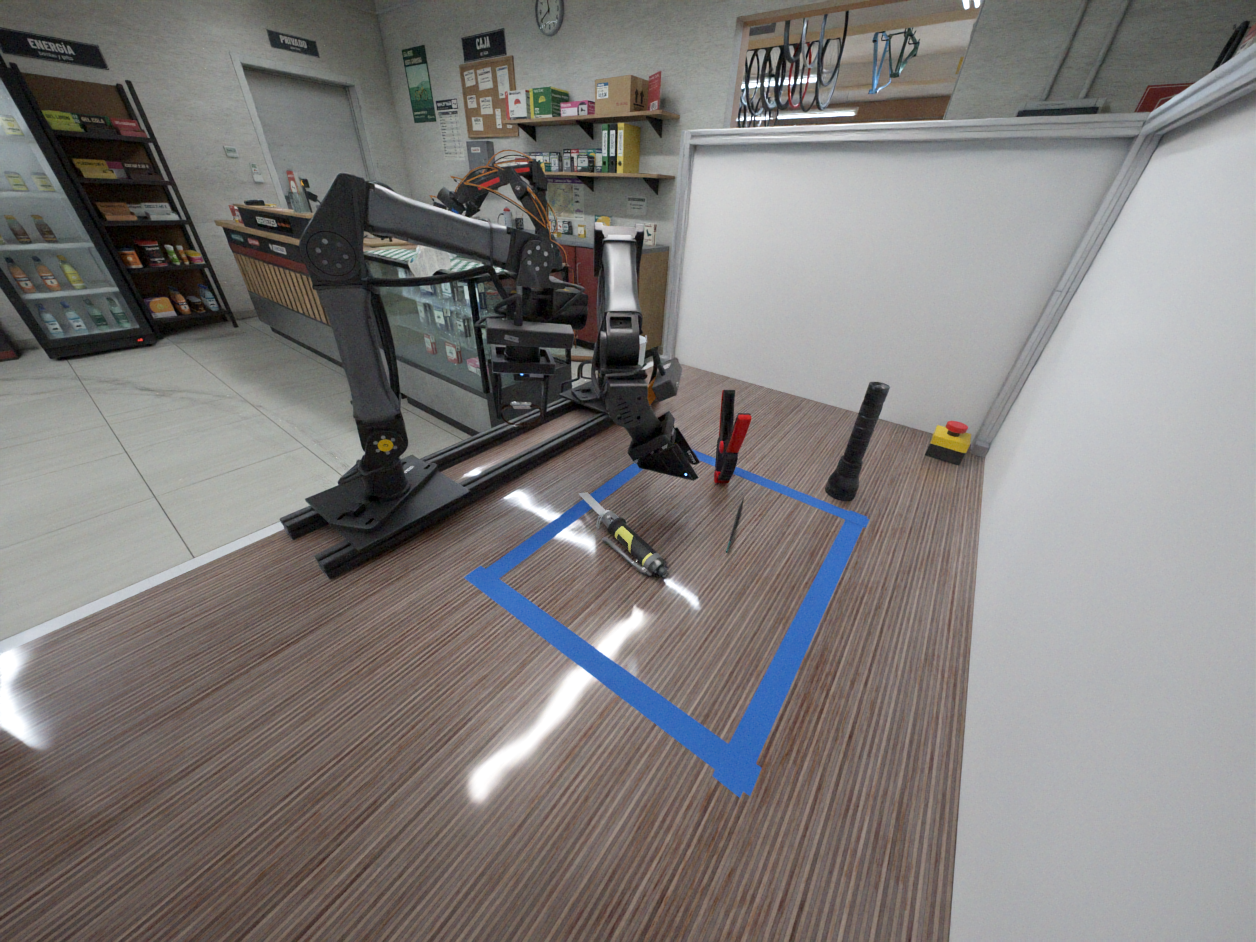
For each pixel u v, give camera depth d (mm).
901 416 1119
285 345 3738
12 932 322
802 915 346
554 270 2249
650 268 3388
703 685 505
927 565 690
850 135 934
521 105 3545
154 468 2124
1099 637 314
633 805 404
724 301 1284
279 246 3011
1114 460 403
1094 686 297
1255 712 189
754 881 362
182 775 409
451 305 2931
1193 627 239
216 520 1826
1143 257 553
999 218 869
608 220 3627
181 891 344
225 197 3995
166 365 3244
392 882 353
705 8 2712
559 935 332
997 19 2043
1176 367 367
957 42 5325
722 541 717
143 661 502
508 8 3511
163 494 1957
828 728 470
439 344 2805
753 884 361
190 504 1906
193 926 328
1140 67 1864
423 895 347
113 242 3574
